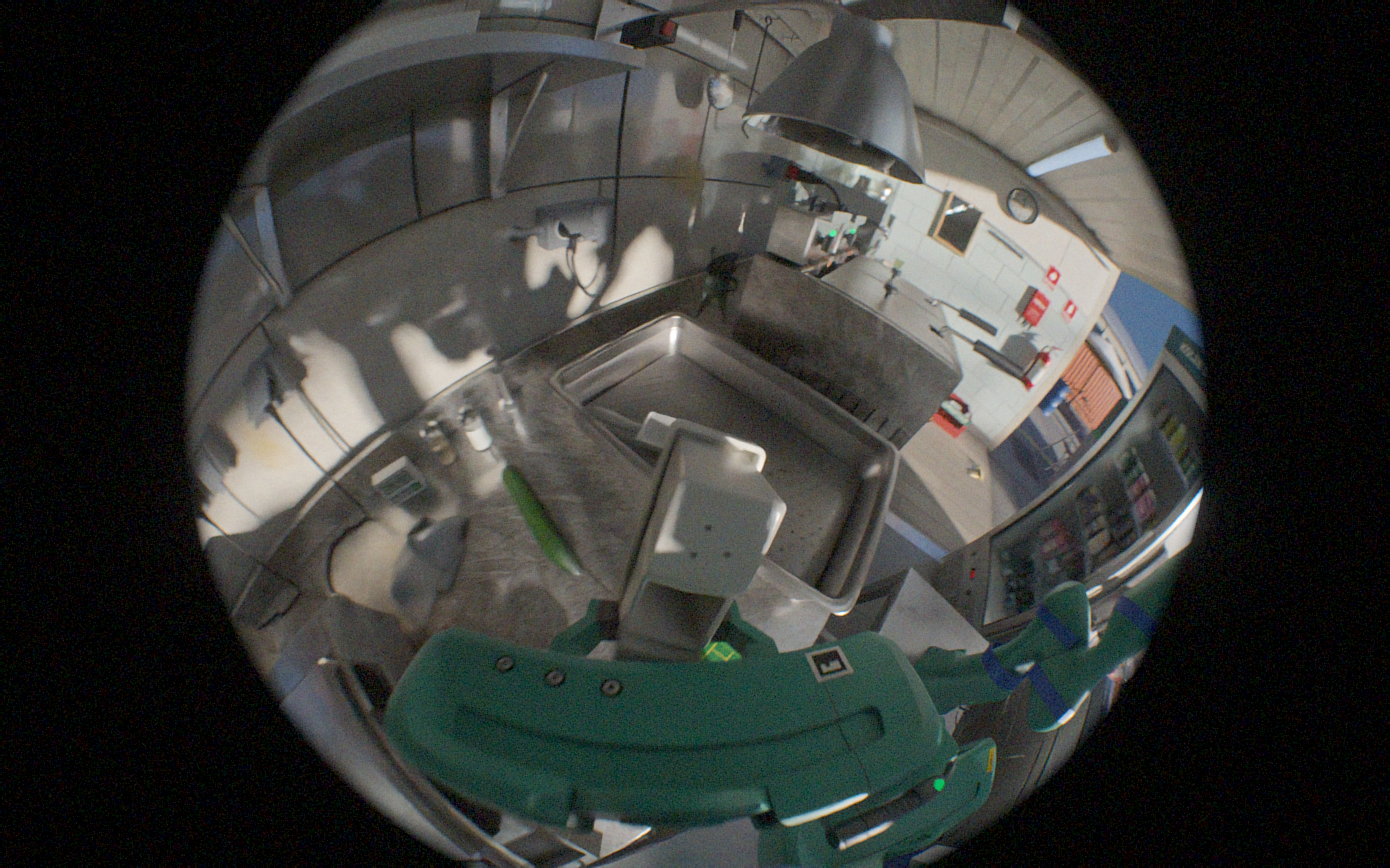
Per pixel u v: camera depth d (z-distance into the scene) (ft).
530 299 1.532
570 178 1.222
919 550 4.232
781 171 2.451
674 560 0.323
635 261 2.056
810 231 1.454
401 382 1.046
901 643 1.275
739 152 2.049
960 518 4.803
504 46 0.220
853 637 0.302
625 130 1.224
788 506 1.458
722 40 0.986
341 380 0.706
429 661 0.166
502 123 0.697
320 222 0.299
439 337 1.148
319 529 0.615
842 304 1.497
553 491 1.344
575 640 0.325
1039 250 3.215
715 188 2.173
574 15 0.422
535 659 0.245
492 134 0.705
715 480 0.333
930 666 1.021
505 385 1.407
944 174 4.118
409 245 0.758
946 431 6.771
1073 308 2.997
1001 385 5.726
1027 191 2.580
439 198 0.748
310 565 0.488
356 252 0.541
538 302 1.594
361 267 0.596
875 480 1.475
